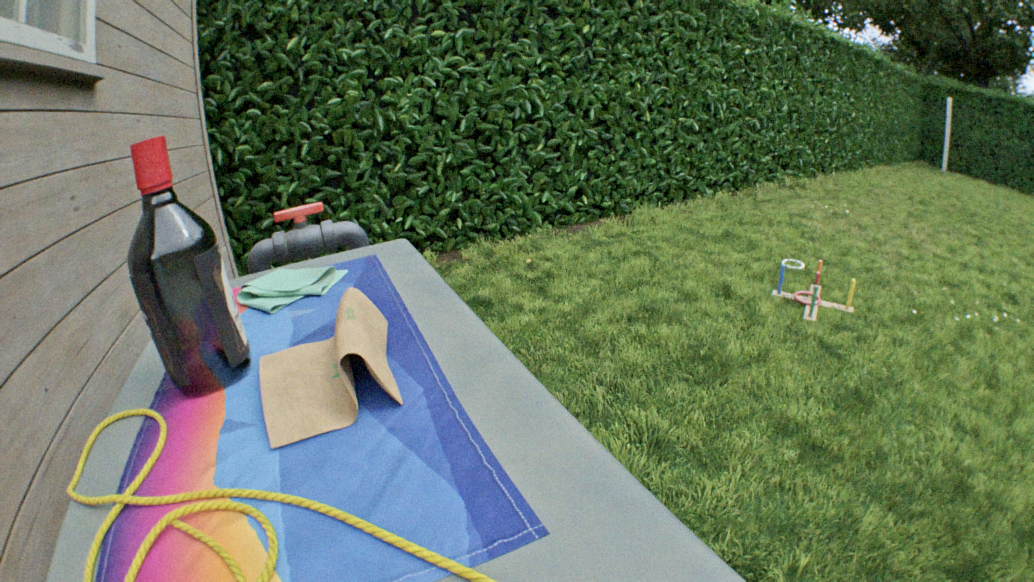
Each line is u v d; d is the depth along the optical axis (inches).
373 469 9.58
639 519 7.87
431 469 9.59
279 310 18.62
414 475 9.41
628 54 119.91
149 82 36.03
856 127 201.07
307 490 8.82
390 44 91.00
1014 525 19.57
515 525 8.00
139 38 31.66
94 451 8.87
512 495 8.76
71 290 19.06
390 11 87.56
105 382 21.37
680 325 71.33
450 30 99.22
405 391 12.59
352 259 24.77
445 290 19.62
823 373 52.01
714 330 68.62
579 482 9.03
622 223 122.14
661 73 128.44
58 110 17.46
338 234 39.17
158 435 10.10
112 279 25.73
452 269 101.97
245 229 92.07
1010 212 131.18
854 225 116.28
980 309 59.74
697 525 34.83
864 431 41.21
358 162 98.97
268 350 15.16
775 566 28.95
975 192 172.56
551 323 73.79
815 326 65.56
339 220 100.21
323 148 93.78
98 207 24.28
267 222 90.35
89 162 22.81
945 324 56.90
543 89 116.07
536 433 10.68
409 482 9.20
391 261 23.98
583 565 7.00
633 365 61.95
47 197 16.65
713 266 91.07
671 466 42.40
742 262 93.08
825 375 52.97
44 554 8.59
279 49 80.60
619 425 50.39
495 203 119.00
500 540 7.67
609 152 130.02
